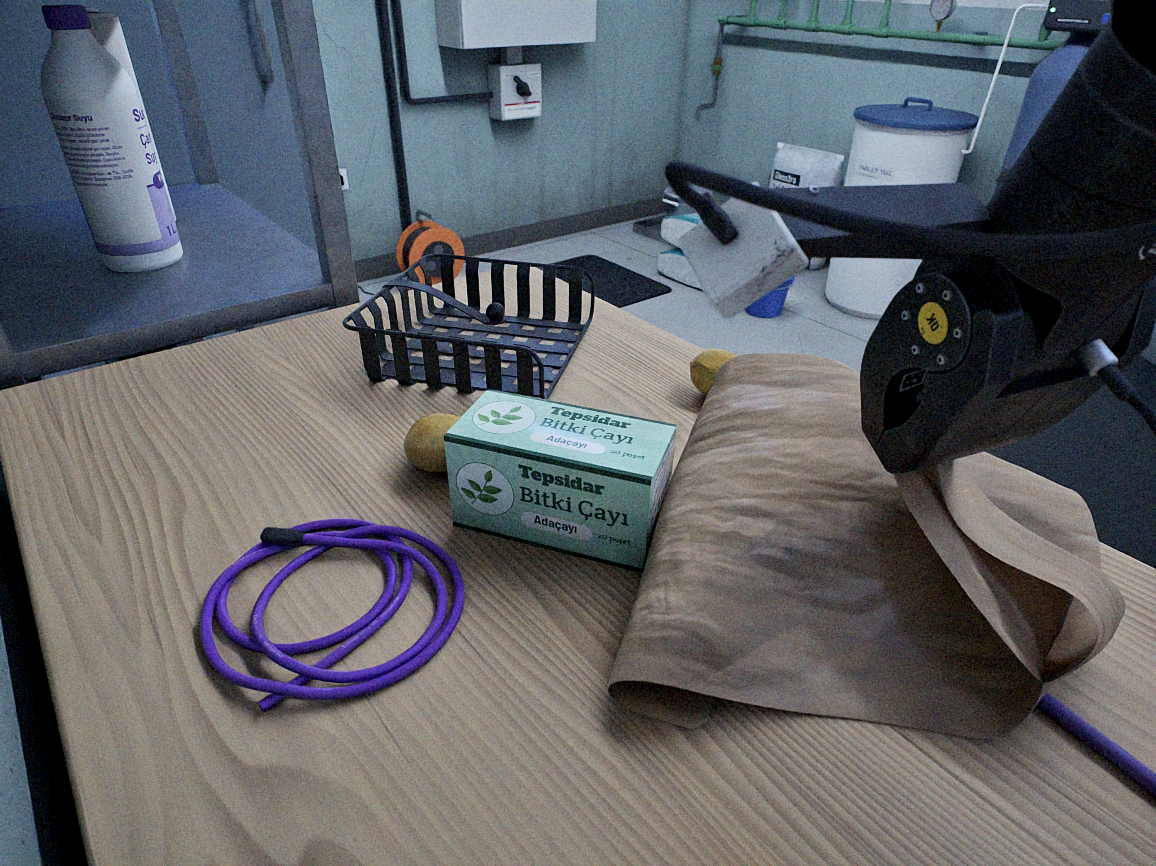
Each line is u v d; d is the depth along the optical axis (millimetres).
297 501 519
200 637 414
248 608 433
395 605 429
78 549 474
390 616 425
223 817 327
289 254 897
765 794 340
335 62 2802
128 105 767
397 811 331
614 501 439
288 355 711
